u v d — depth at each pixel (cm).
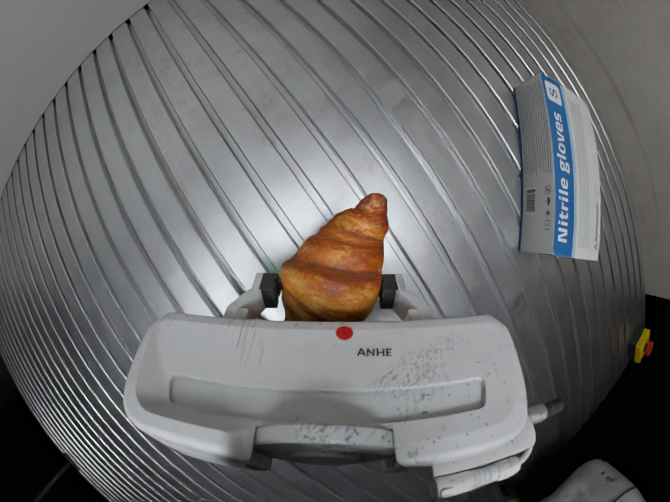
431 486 7.9
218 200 26.7
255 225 27.2
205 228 26.8
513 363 10.5
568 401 34.0
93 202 25.4
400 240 28.5
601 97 32.7
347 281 14.9
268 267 28.8
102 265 25.8
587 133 23.0
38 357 25.0
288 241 27.6
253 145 26.5
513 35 28.1
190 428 7.3
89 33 18.0
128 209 25.7
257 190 27.0
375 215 15.3
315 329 12.7
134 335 26.8
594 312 32.5
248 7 25.7
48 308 25.0
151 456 28.6
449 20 26.8
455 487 7.0
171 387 9.6
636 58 15.3
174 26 23.8
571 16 24.1
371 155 27.6
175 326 12.2
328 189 27.5
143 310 26.7
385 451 8.6
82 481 108.6
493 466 7.6
